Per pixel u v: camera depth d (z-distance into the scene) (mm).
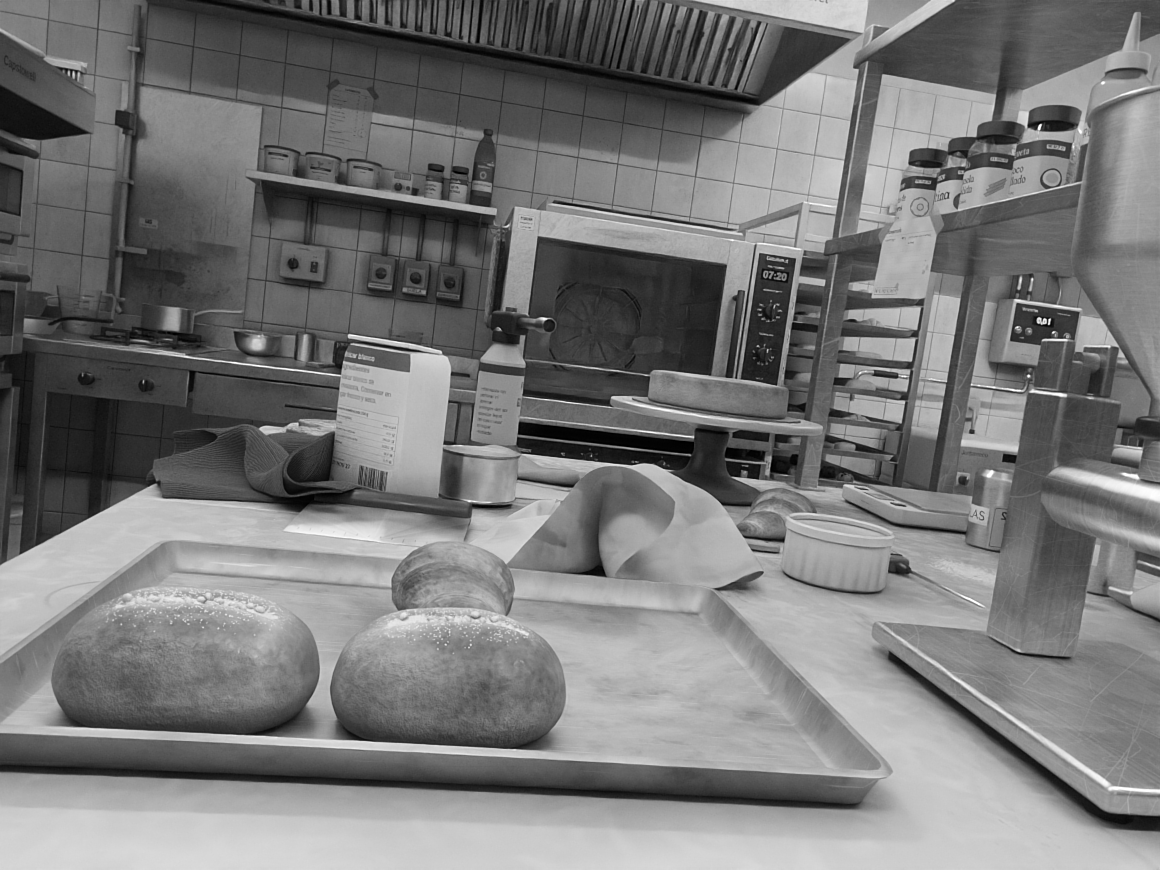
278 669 401
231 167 3180
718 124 3425
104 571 609
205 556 633
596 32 3167
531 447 2670
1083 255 526
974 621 779
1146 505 519
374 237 3284
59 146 3101
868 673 604
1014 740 490
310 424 1230
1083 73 3622
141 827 329
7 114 2504
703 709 500
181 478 923
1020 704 517
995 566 1043
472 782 384
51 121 2521
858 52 1464
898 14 3485
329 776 375
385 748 369
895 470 2930
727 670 568
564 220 2598
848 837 387
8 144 2234
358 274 3291
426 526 833
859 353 2926
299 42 3176
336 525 804
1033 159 1109
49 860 305
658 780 395
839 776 400
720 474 1278
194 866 311
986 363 3695
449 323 3358
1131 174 493
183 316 3008
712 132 3425
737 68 3250
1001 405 3727
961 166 1280
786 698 519
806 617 720
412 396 904
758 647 577
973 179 1208
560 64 3221
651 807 389
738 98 3410
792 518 882
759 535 1009
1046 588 613
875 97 1445
